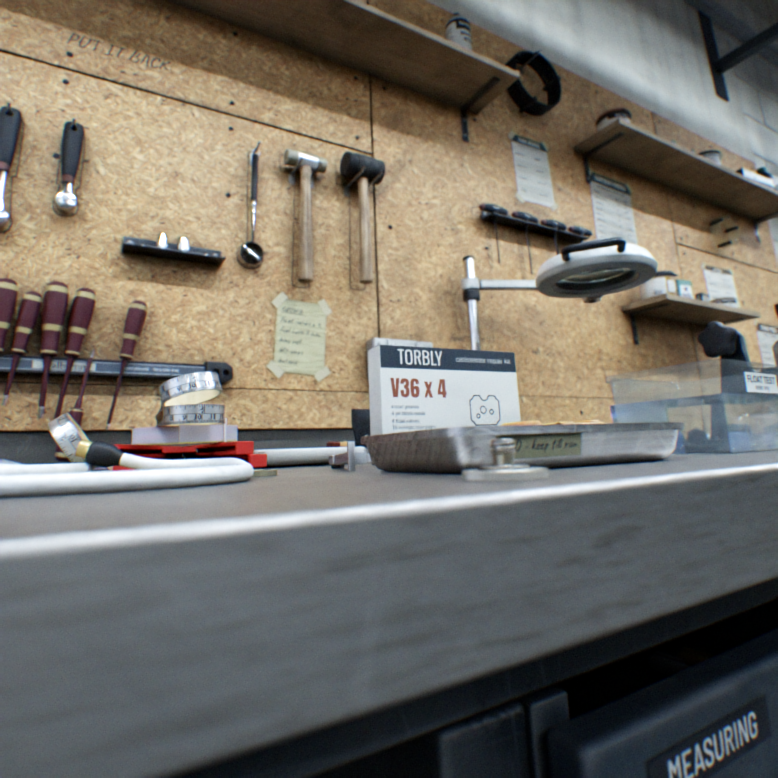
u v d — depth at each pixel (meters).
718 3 2.672
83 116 0.902
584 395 1.406
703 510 0.167
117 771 0.078
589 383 1.427
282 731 0.091
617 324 1.550
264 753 0.138
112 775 0.077
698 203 1.982
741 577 0.170
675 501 0.161
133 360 0.858
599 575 0.138
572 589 0.132
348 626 0.101
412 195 1.249
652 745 0.181
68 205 0.834
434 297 1.214
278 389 0.976
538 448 0.230
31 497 0.173
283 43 1.152
